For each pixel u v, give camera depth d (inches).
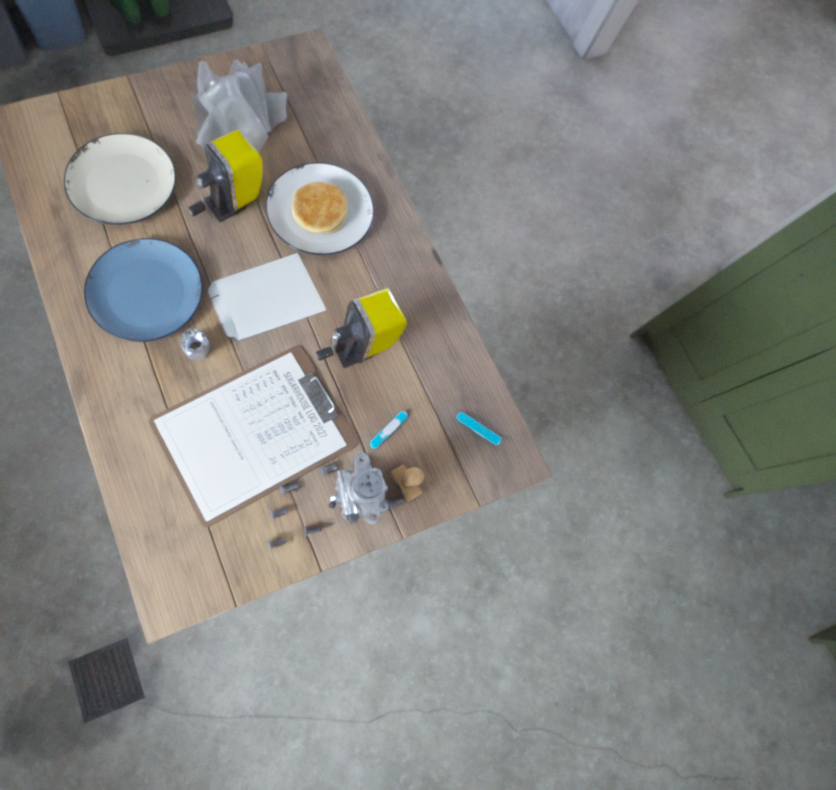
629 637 57.91
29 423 60.14
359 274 33.42
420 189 71.84
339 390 31.34
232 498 29.00
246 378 30.89
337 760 53.03
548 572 59.24
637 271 70.46
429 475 30.24
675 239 72.19
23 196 33.44
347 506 26.33
